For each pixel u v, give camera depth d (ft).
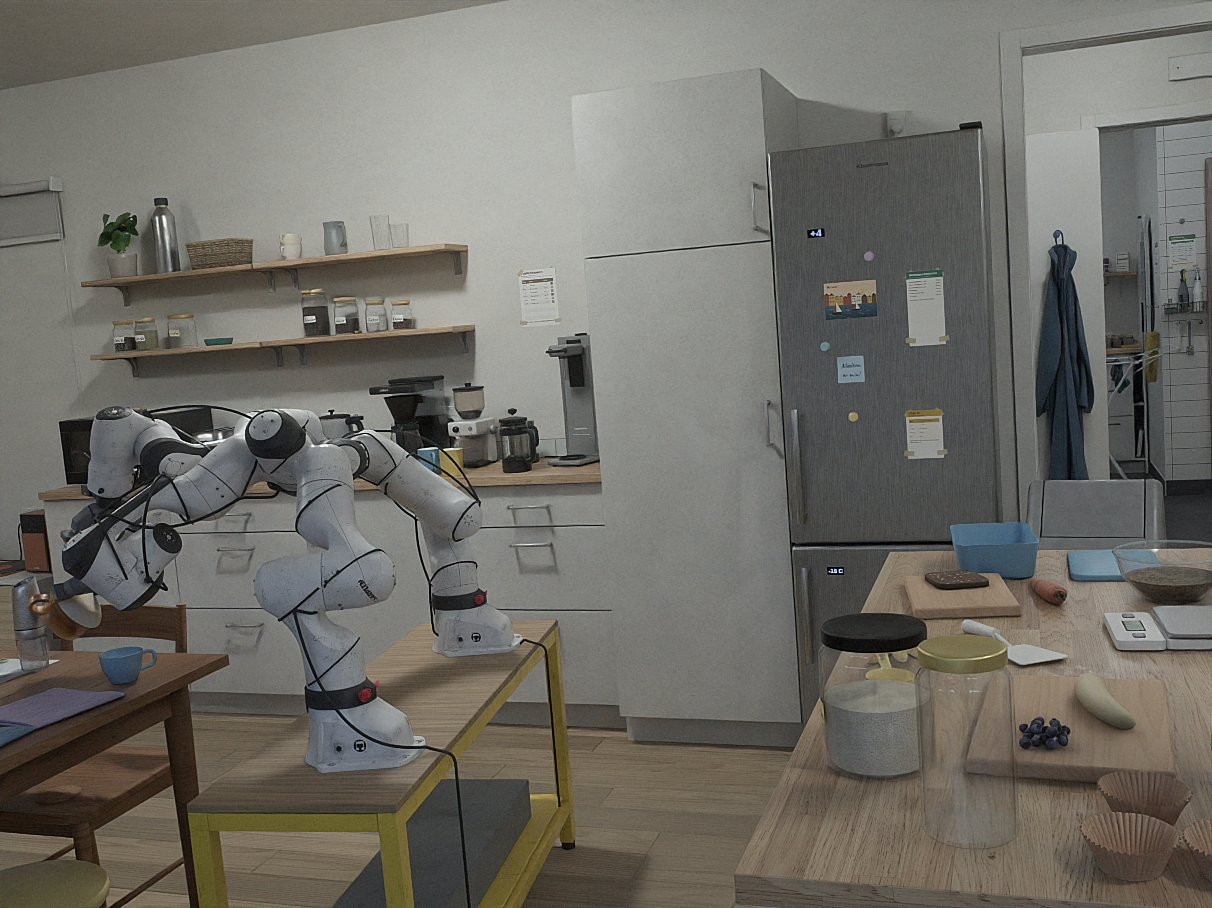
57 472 17.530
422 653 9.710
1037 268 18.147
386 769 7.174
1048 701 4.632
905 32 13.017
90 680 8.246
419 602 14.030
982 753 4.165
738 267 11.952
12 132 16.996
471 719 8.002
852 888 3.442
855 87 13.257
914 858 3.557
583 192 12.366
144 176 16.384
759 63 13.556
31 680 8.367
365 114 15.202
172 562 15.095
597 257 12.518
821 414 11.701
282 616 7.252
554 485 13.288
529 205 14.657
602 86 14.171
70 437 15.723
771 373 11.985
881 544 11.723
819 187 11.426
